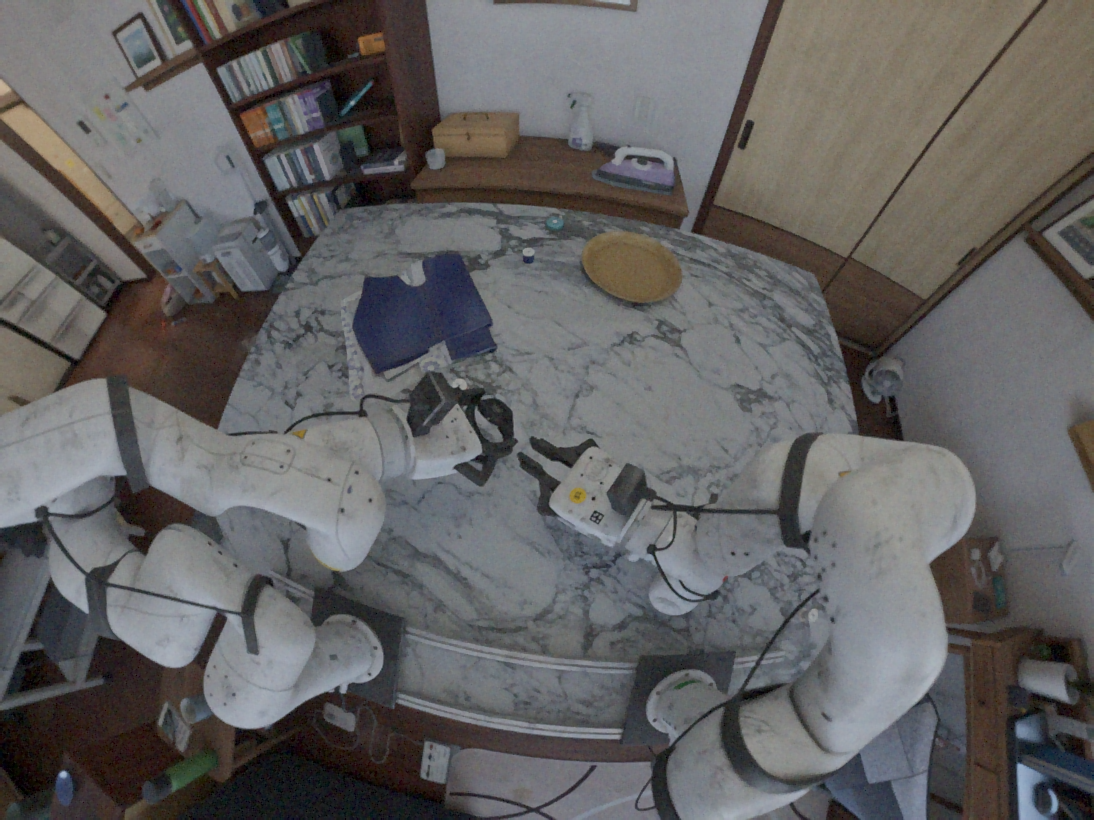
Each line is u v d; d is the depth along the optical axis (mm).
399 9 543
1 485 78
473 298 756
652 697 442
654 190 1006
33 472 94
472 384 698
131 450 157
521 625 527
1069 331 481
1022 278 648
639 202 981
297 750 849
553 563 571
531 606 541
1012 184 535
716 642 508
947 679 706
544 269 824
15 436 87
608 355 731
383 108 898
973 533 840
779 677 464
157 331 1780
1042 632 421
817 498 229
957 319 1050
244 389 683
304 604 509
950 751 541
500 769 923
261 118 774
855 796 393
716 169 1129
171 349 1697
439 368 711
